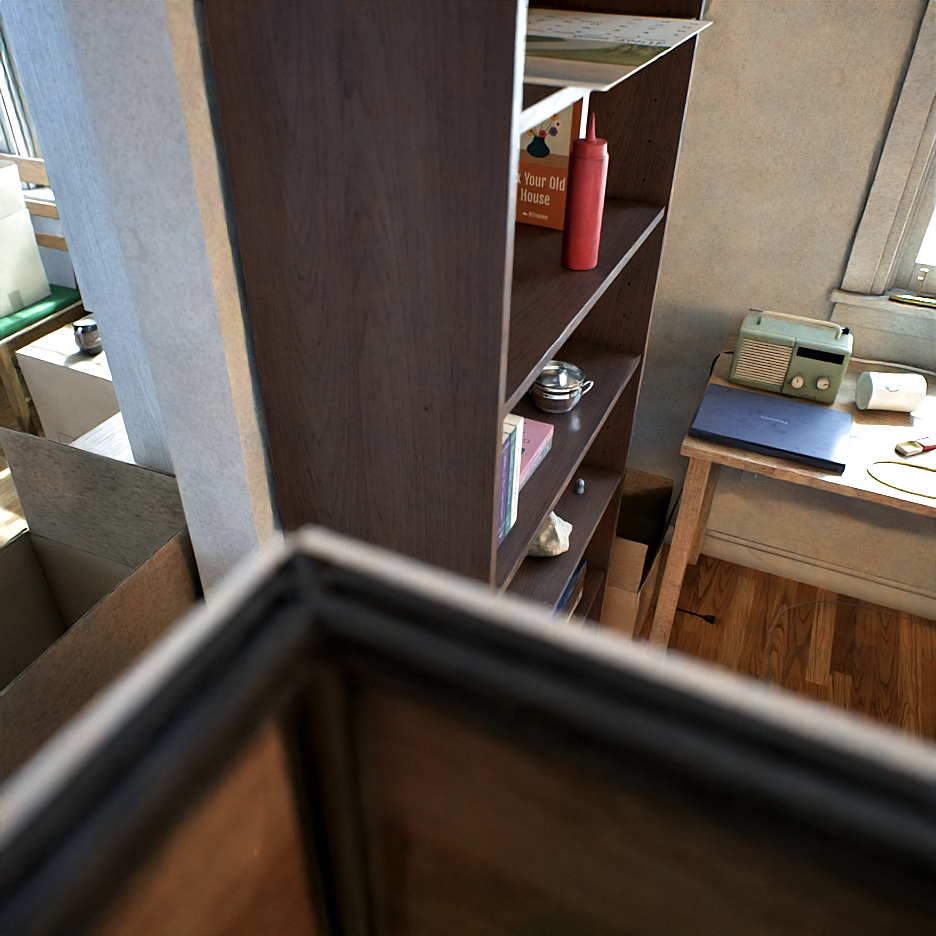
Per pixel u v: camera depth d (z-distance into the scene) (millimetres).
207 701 174
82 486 1357
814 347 1764
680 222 2041
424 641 189
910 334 1943
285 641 188
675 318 2182
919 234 1883
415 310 795
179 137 765
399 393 861
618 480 1735
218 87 753
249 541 1066
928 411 1810
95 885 147
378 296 804
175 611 1185
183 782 164
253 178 791
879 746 168
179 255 846
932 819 160
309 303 846
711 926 226
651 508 2175
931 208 1845
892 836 152
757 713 174
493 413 823
